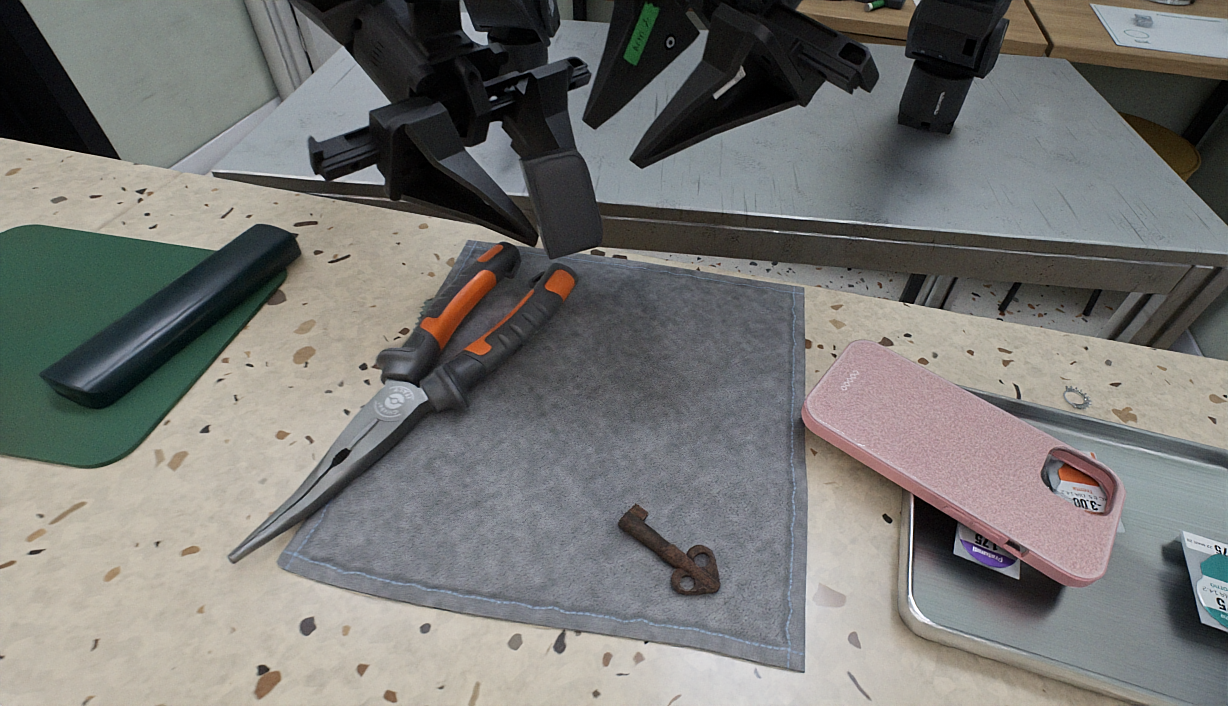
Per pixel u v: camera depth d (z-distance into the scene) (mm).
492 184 324
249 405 361
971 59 599
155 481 325
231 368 379
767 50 264
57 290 414
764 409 373
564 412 365
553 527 315
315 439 347
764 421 367
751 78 307
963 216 568
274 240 433
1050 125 703
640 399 374
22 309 400
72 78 1625
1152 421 383
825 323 431
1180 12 1363
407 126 301
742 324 422
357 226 482
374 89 689
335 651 272
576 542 310
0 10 1455
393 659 271
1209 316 1566
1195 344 1585
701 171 600
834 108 707
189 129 1973
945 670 278
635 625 283
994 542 302
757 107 309
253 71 2167
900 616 288
